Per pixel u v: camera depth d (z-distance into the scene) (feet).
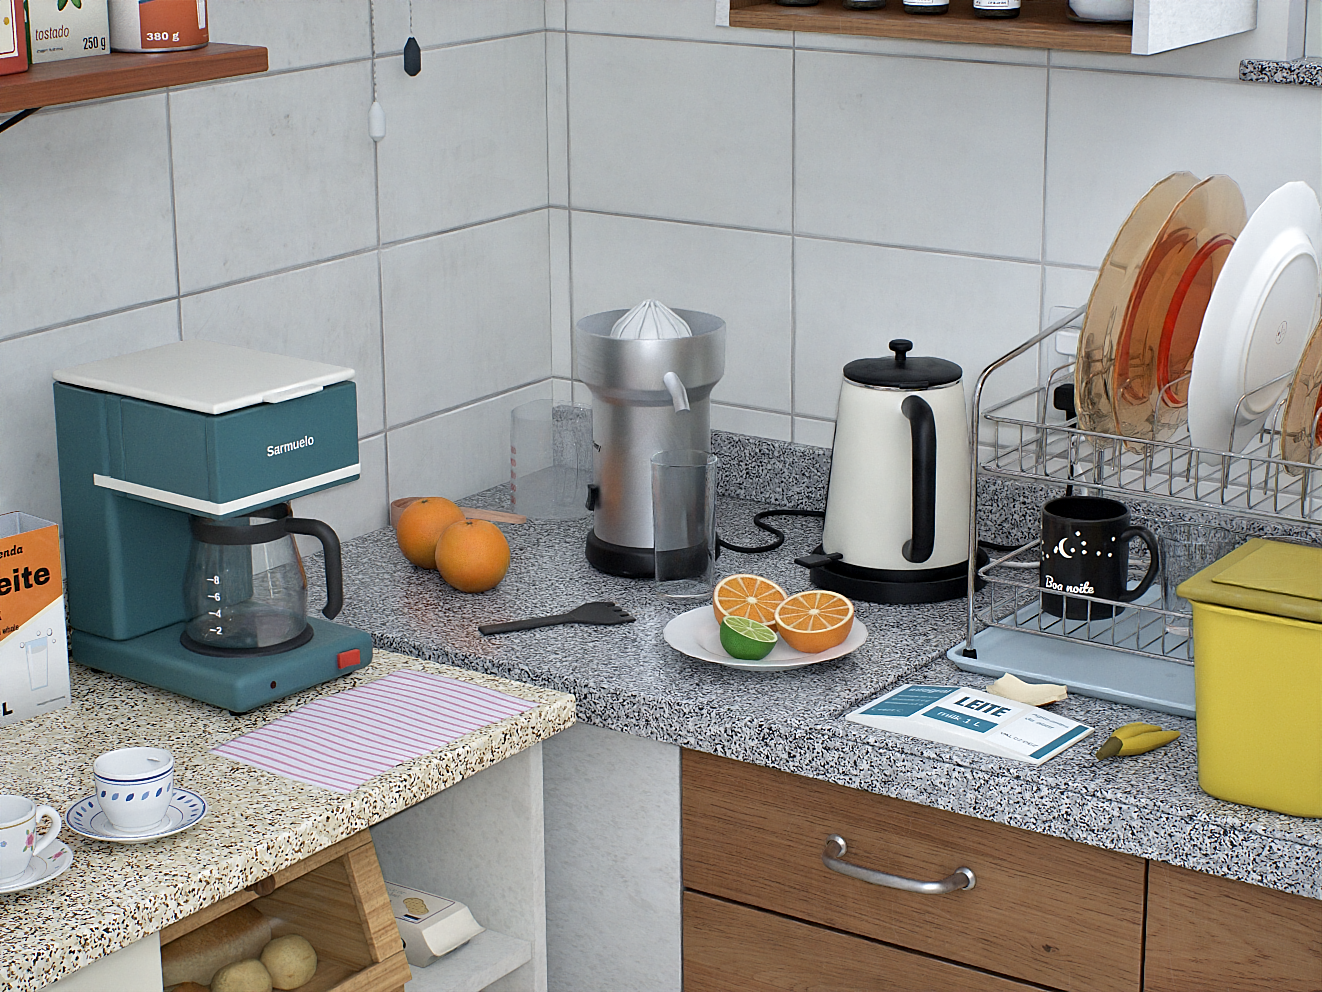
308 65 9.235
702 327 9.375
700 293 10.145
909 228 9.581
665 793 8.341
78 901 6.789
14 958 6.482
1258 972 7.326
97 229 8.559
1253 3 8.648
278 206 9.218
